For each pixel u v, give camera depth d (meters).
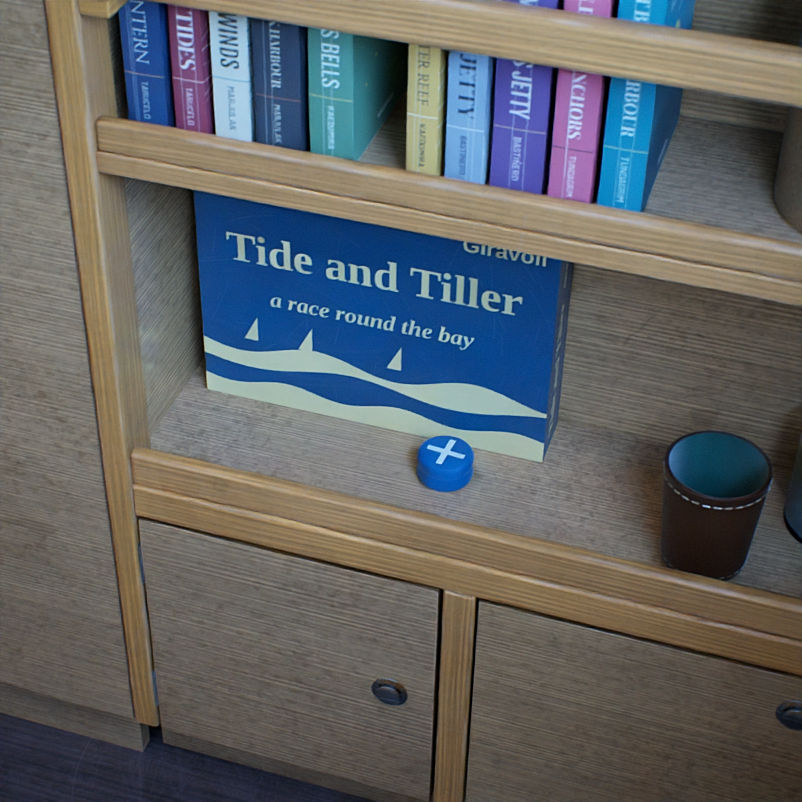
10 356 1.167
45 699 1.450
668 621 1.118
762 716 1.145
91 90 1.010
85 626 1.327
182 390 1.292
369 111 1.032
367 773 1.322
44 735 1.466
